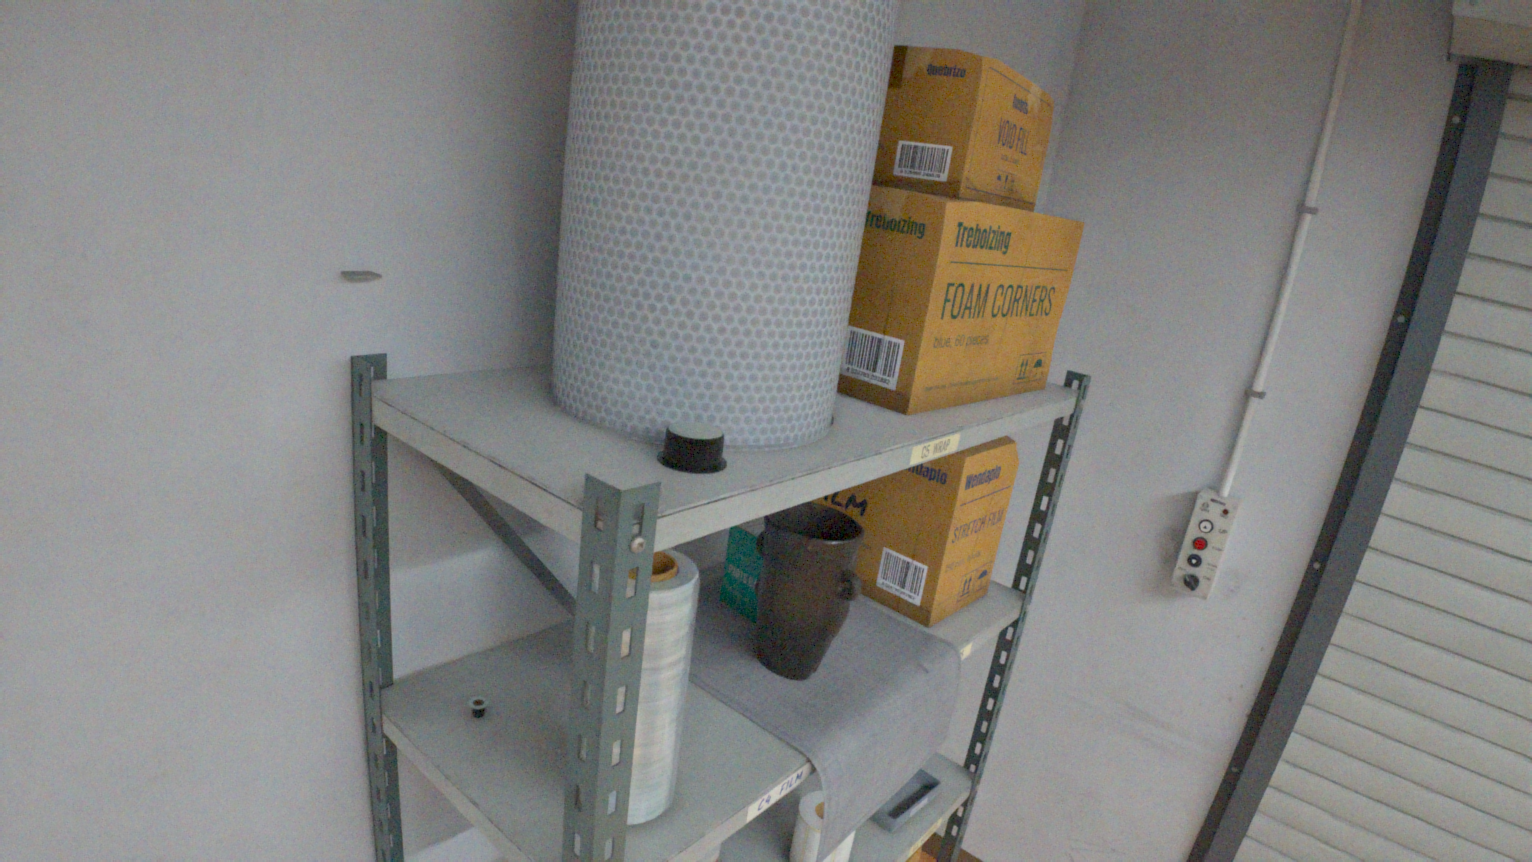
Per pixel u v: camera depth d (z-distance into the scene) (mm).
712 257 677
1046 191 1959
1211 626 1888
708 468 676
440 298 854
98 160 578
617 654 589
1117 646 2041
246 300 703
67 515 634
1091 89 1860
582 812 639
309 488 804
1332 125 1550
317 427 792
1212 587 1824
